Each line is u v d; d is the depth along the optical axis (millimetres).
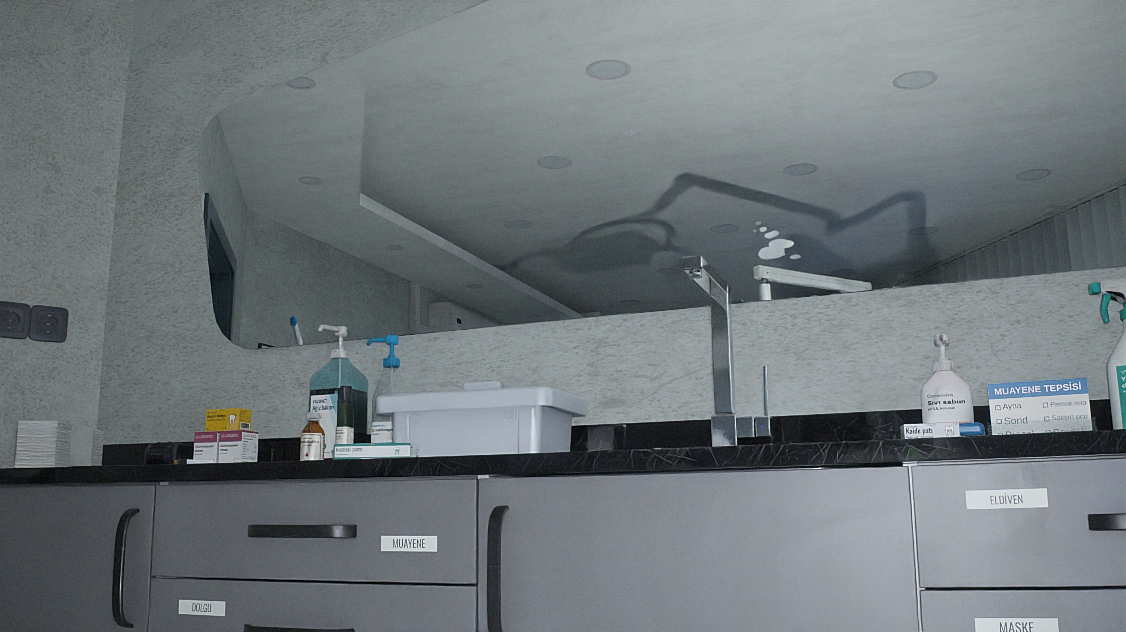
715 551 1286
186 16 2485
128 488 1645
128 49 2534
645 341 1898
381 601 1442
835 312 1782
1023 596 1149
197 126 2402
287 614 1493
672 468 1307
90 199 2418
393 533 1455
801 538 1251
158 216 2393
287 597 1498
